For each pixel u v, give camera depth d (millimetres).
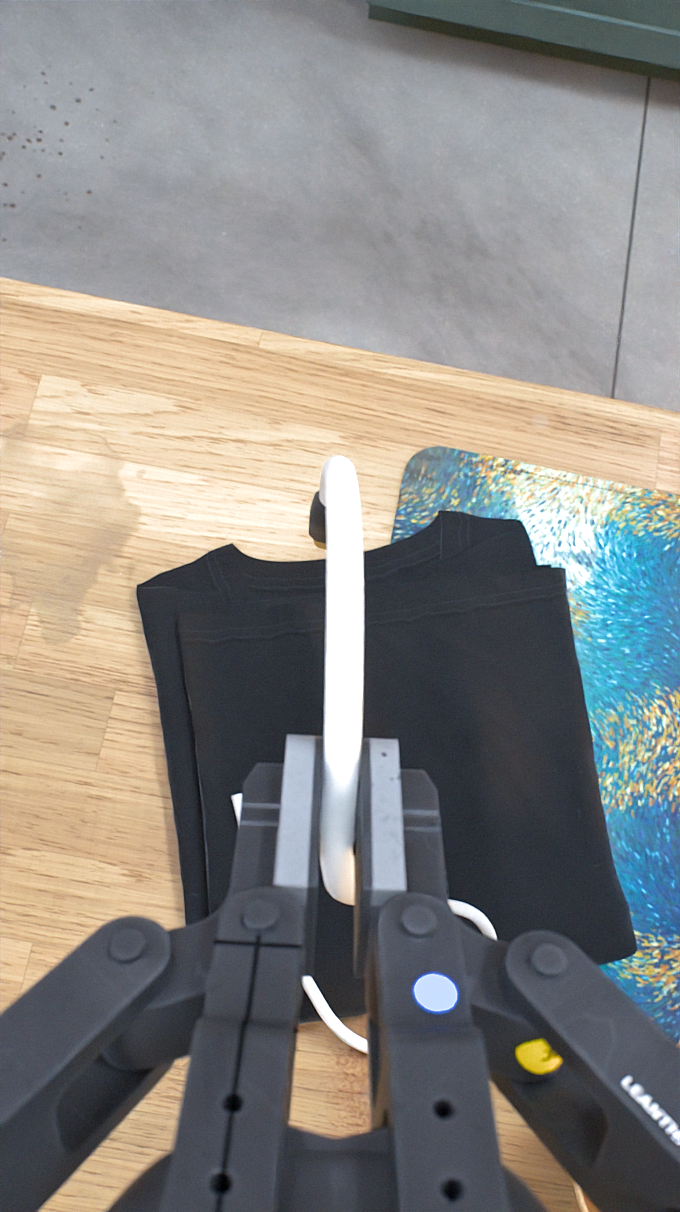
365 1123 547
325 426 660
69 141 1646
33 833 575
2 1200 122
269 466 649
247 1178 108
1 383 650
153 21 1726
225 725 590
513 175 1699
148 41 1714
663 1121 121
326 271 1618
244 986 133
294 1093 548
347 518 179
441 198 1674
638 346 1626
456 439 666
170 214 1623
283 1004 131
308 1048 555
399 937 141
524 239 1665
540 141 1723
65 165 1633
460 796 589
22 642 605
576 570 645
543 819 590
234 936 140
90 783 585
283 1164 115
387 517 646
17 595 612
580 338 1622
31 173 1623
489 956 146
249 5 1752
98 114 1665
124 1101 140
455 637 616
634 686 626
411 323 1604
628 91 1768
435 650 614
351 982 551
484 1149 112
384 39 1756
